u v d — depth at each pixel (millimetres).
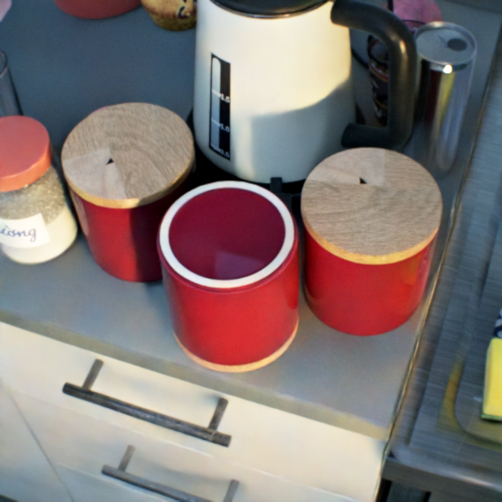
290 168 798
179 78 948
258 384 727
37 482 1307
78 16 1013
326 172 699
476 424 768
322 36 709
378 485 904
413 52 695
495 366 764
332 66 740
